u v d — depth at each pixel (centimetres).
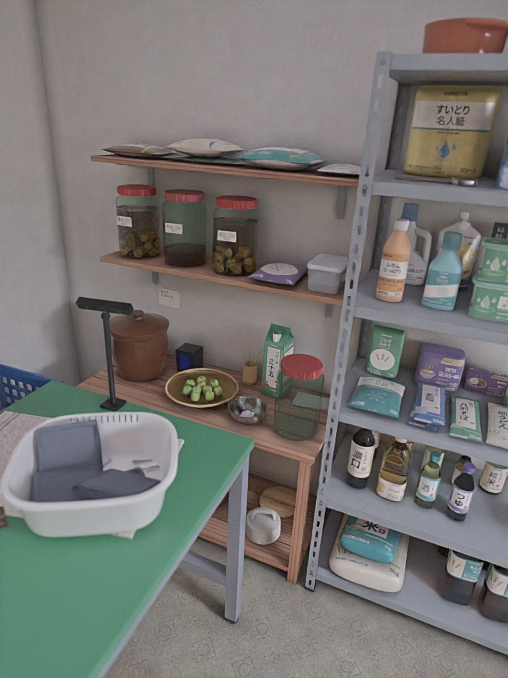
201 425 147.3
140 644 163.1
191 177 188.6
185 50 171.4
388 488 164.2
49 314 228.6
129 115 189.5
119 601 93.1
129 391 193.7
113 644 86.3
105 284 226.7
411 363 180.7
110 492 103.5
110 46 182.1
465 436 140.1
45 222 215.1
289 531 201.9
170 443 117.9
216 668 157.2
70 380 251.9
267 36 159.0
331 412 151.1
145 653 160.5
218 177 184.1
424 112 134.5
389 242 135.2
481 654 165.7
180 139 184.6
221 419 178.8
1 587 94.7
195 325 214.5
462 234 147.7
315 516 169.6
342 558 177.0
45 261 219.7
